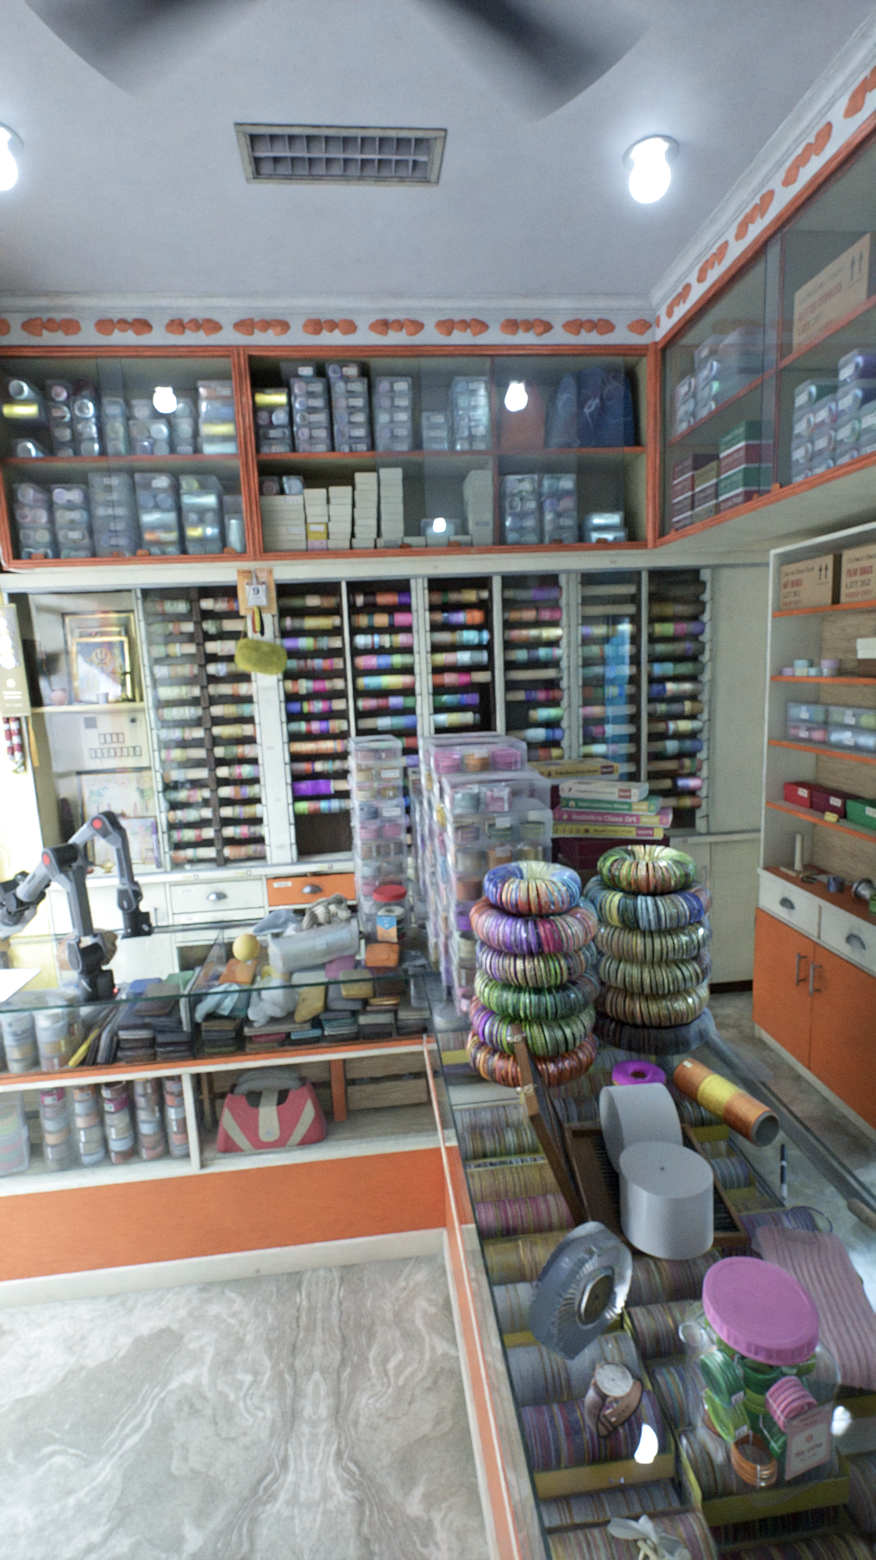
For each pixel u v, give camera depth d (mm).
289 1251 2184
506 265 2691
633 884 1533
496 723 3484
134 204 2246
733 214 2377
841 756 2685
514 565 3292
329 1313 2052
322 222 2380
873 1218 1064
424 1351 1926
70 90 1800
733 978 3797
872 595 2500
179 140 1985
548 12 1642
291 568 3192
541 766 2008
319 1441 1715
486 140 2038
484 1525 1535
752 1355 732
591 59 1777
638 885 1578
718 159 2161
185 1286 2164
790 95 1924
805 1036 2975
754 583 3463
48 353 2814
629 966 1541
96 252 2492
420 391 2999
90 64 1727
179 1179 2121
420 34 1684
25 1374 1914
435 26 1665
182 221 2341
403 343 2946
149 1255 2150
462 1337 1876
